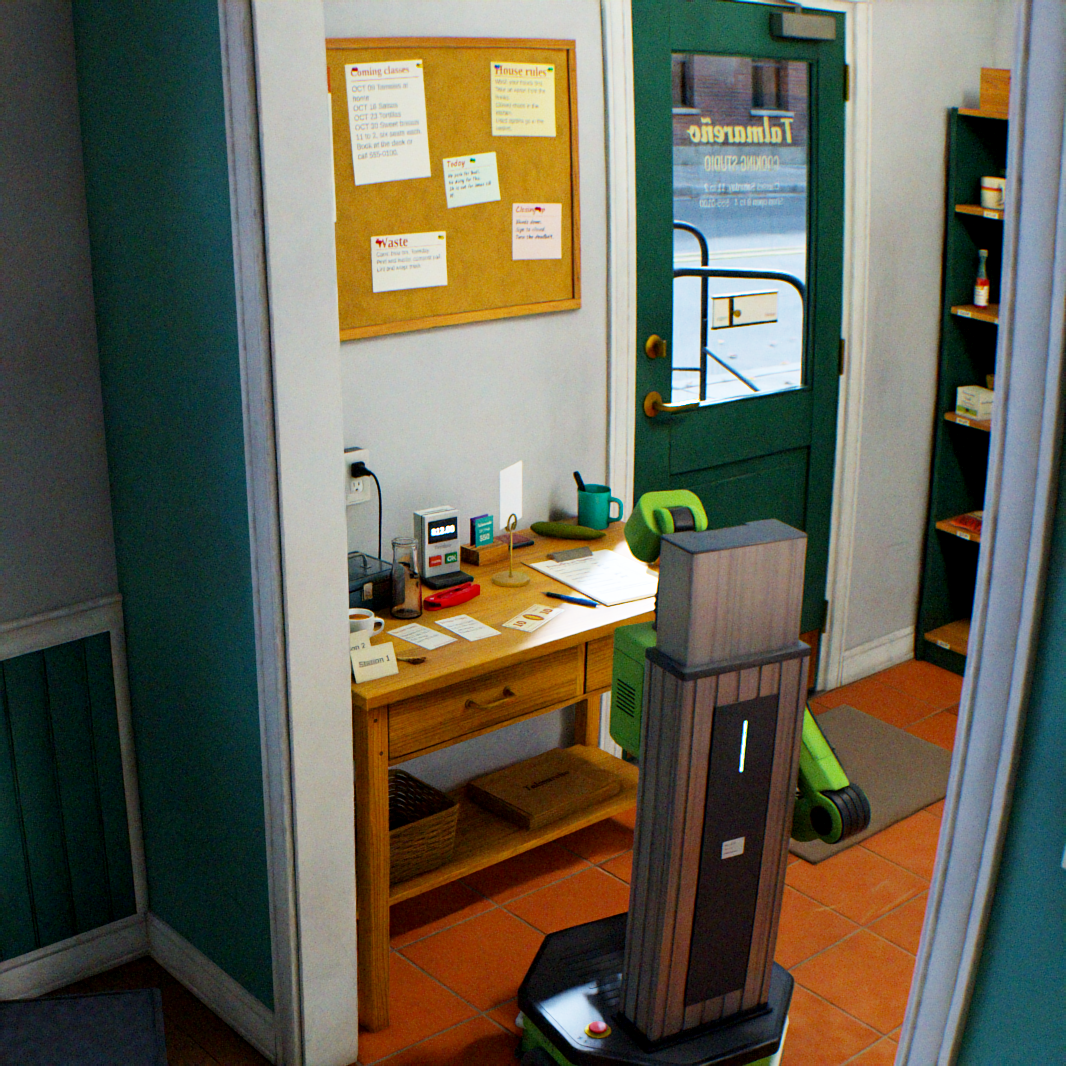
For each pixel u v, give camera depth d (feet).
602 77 10.693
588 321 11.538
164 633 9.886
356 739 9.583
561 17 10.284
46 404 9.461
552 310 11.222
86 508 9.901
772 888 8.580
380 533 10.713
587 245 11.244
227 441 8.532
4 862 10.562
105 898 11.138
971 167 13.194
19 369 9.270
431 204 10.317
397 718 9.533
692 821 8.122
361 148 9.836
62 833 10.728
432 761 12.402
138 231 8.633
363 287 10.300
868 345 13.509
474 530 11.214
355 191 9.959
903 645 15.521
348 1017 10.034
